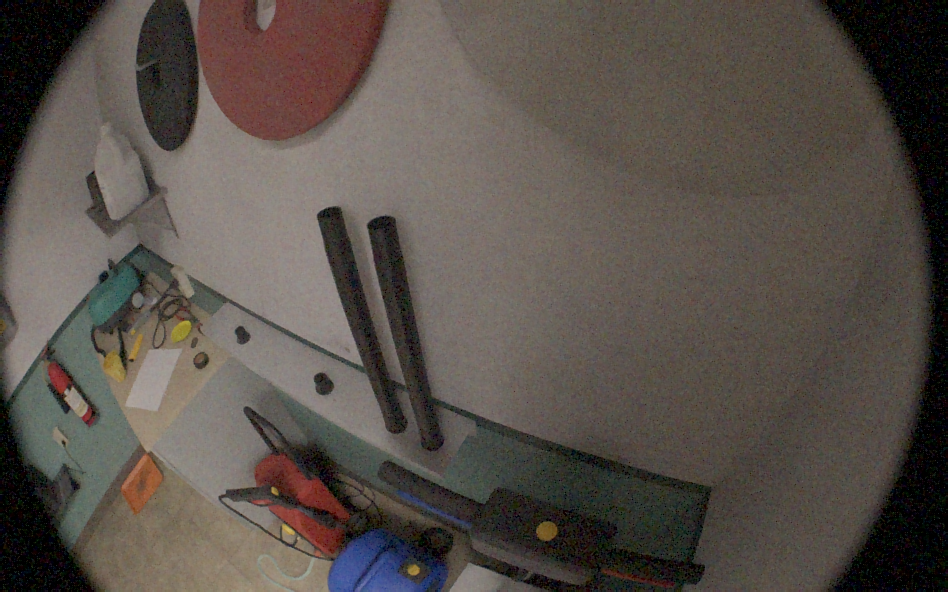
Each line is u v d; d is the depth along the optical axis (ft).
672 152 0.878
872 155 0.510
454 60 1.108
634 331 1.450
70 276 3.494
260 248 2.462
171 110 1.858
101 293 3.720
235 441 3.997
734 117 0.717
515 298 1.650
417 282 1.879
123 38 1.790
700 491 1.860
